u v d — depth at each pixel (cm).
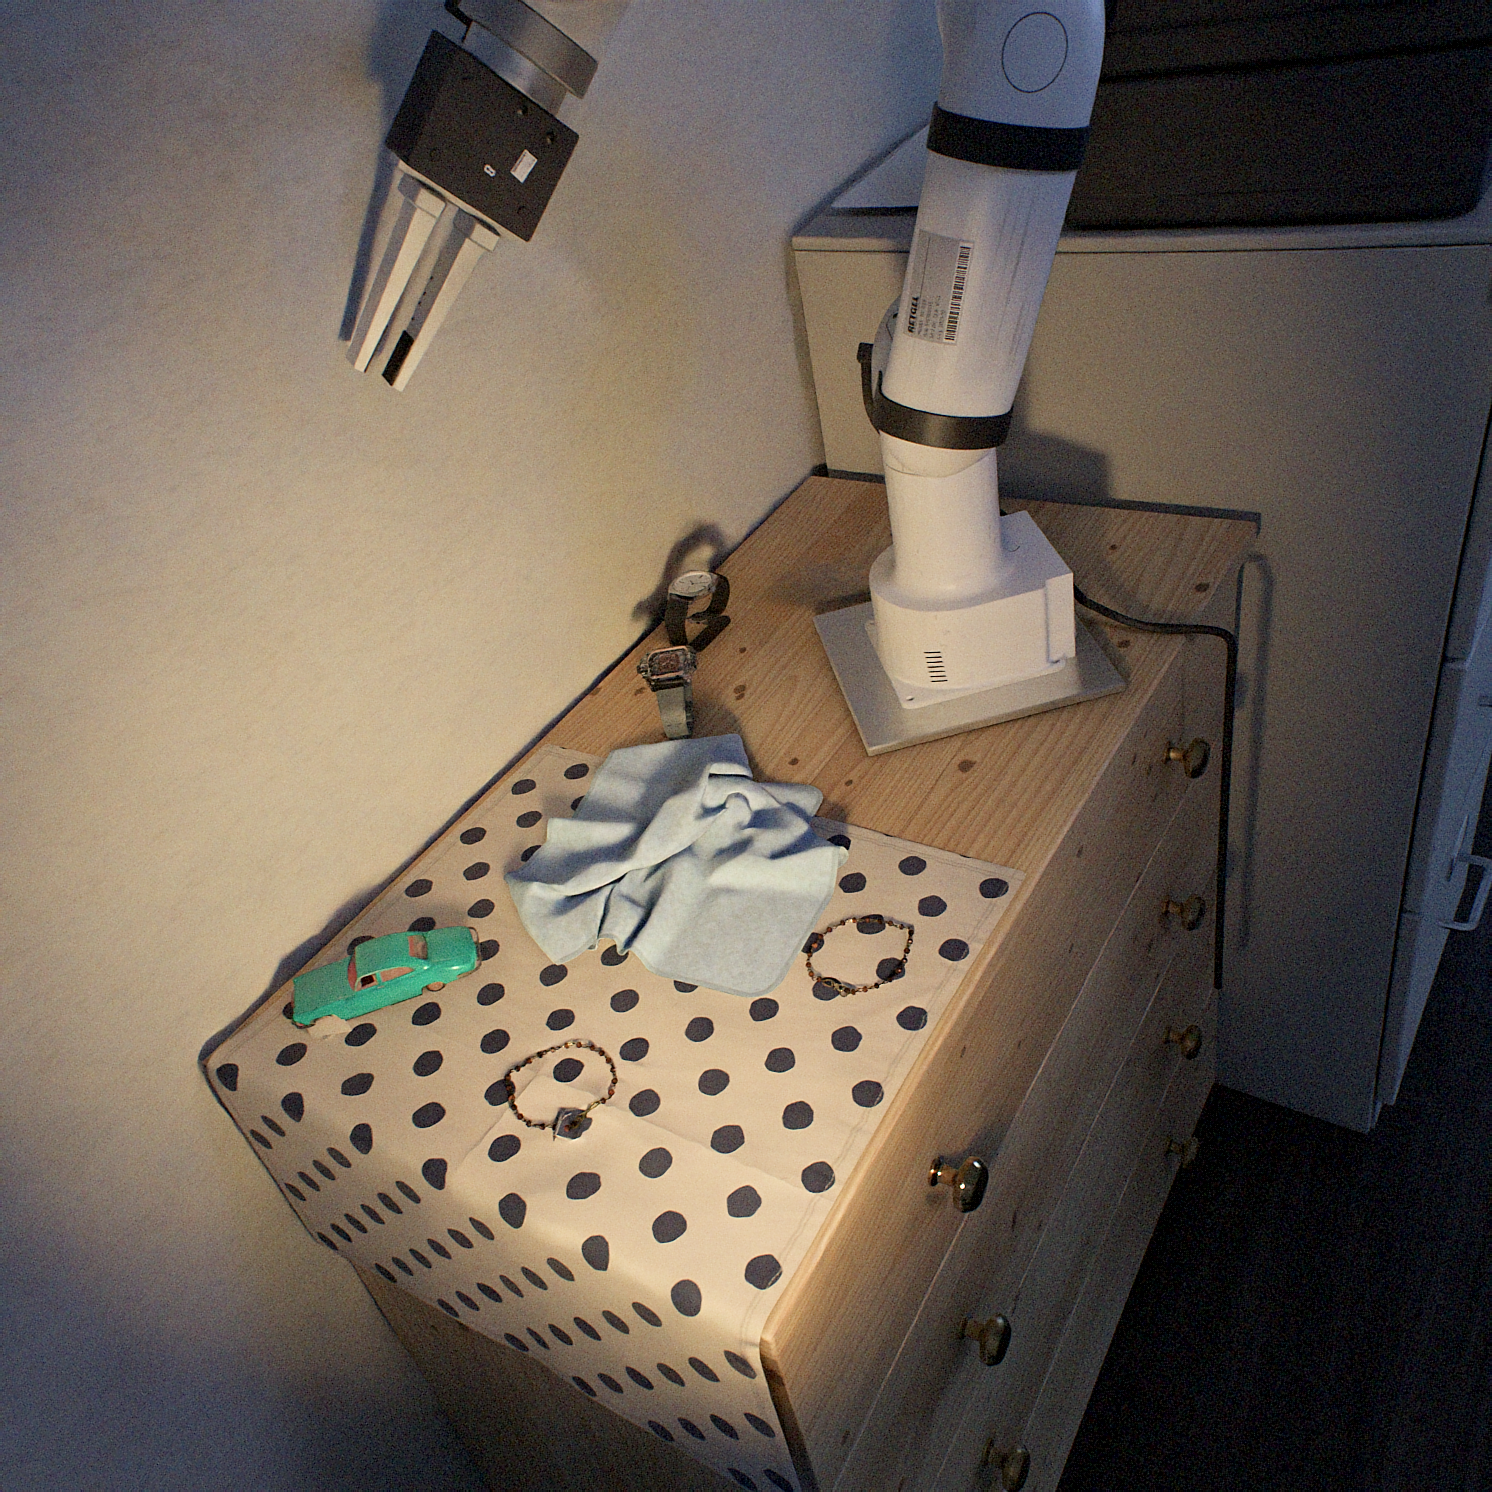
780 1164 74.8
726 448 126.1
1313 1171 157.6
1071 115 72.1
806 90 125.2
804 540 127.4
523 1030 85.8
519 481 103.9
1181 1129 150.5
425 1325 105.0
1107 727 98.6
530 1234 75.6
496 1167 78.0
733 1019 83.4
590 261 105.7
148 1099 88.3
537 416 104.1
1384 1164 157.1
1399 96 96.4
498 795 105.2
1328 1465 135.3
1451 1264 147.8
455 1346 104.1
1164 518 118.7
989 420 82.0
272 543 86.7
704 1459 82.8
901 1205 82.2
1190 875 129.3
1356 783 130.1
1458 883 167.5
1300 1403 139.6
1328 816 134.1
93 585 77.8
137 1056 86.9
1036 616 100.2
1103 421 119.9
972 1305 98.3
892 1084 77.6
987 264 75.8
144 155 75.8
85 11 72.3
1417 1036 169.0
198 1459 99.3
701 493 124.3
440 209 81.9
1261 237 104.7
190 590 82.7
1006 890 87.7
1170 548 115.0
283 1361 103.9
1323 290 104.7
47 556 75.4
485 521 101.7
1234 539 114.2
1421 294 101.8
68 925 81.0
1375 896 137.4
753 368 127.1
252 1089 86.7
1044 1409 121.9
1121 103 105.0
